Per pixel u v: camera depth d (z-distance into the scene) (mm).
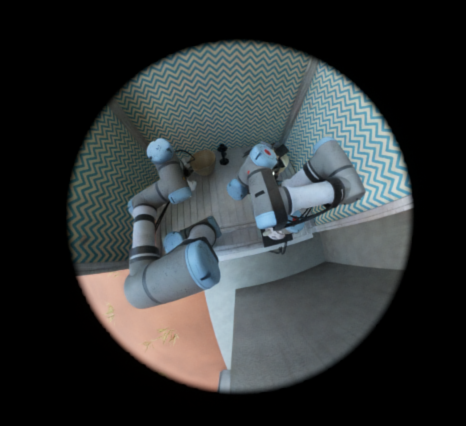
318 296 615
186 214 593
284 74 249
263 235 487
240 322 569
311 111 356
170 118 392
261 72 250
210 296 1163
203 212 598
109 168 248
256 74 261
